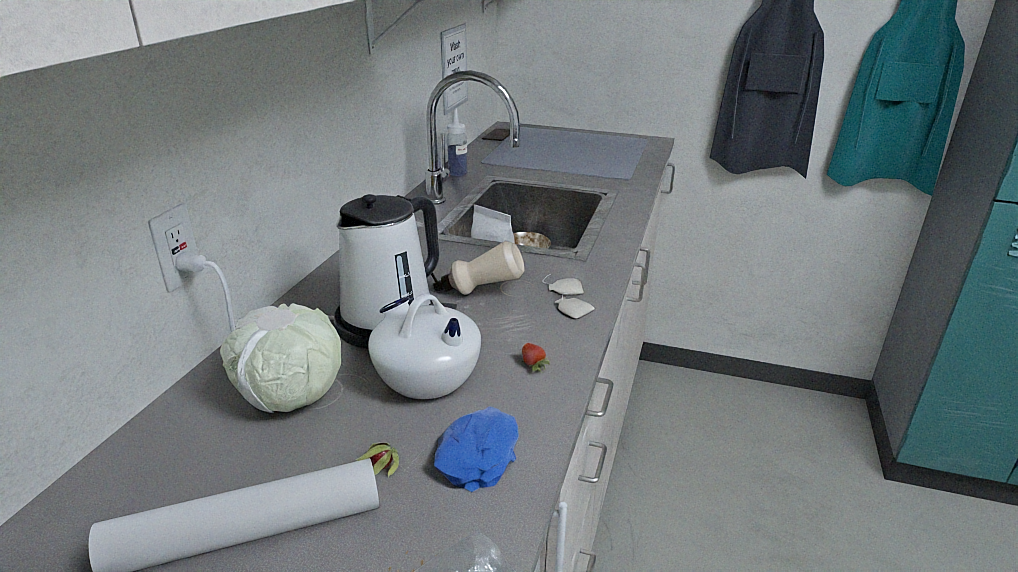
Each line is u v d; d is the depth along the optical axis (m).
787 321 2.401
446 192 1.751
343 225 1.115
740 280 2.381
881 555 1.846
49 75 0.767
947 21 1.818
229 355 0.919
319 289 1.294
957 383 1.853
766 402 2.427
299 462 0.887
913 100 1.896
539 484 0.858
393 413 0.976
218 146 1.050
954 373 1.842
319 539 0.778
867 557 1.840
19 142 0.745
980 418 1.880
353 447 0.913
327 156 1.355
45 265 0.798
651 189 1.789
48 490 0.837
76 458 0.881
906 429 1.977
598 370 1.091
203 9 0.543
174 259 0.987
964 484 2.024
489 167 1.928
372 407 0.987
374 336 0.992
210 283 1.080
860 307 2.299
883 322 2.300
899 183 2.080
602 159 1.994
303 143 1.268
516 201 1.835
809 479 2.096
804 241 2.250
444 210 1.645
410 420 0.963
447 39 1.828
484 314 1.221
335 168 1.391
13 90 0.730
